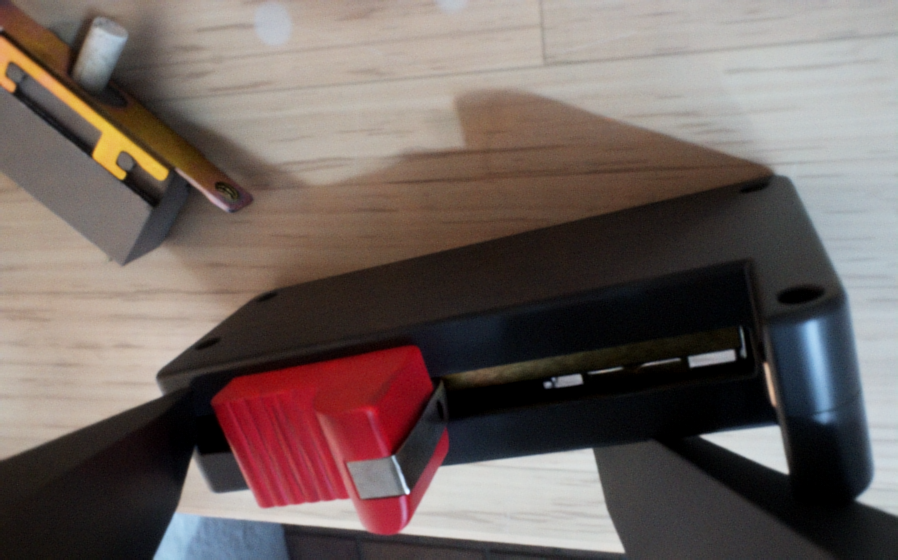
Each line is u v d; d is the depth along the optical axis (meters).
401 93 0.145
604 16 0.131
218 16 0.149
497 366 0.122
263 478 0.125
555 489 0.171
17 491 0.084
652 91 0.133
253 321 0.148
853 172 0.130
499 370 0.123
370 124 0.149
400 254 0.158
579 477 0.168
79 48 0.159
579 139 0.140
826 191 0.132
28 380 0.201
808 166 0.131
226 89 0.154
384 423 0.104
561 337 0.111
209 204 0.166
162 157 0.150
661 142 0.136
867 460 0.089
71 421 0.203
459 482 0.177
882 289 0.136
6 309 0.193
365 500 0.108
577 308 0.108
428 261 0.150
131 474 0.107
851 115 0.127
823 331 0.082
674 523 0.108
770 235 0.106
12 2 0.159
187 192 0.164
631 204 0.142
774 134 0.131
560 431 0.117
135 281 0.179
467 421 0.121
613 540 0.172
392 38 0.141
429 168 0.149
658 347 0.114
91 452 0.098
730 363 0.126
